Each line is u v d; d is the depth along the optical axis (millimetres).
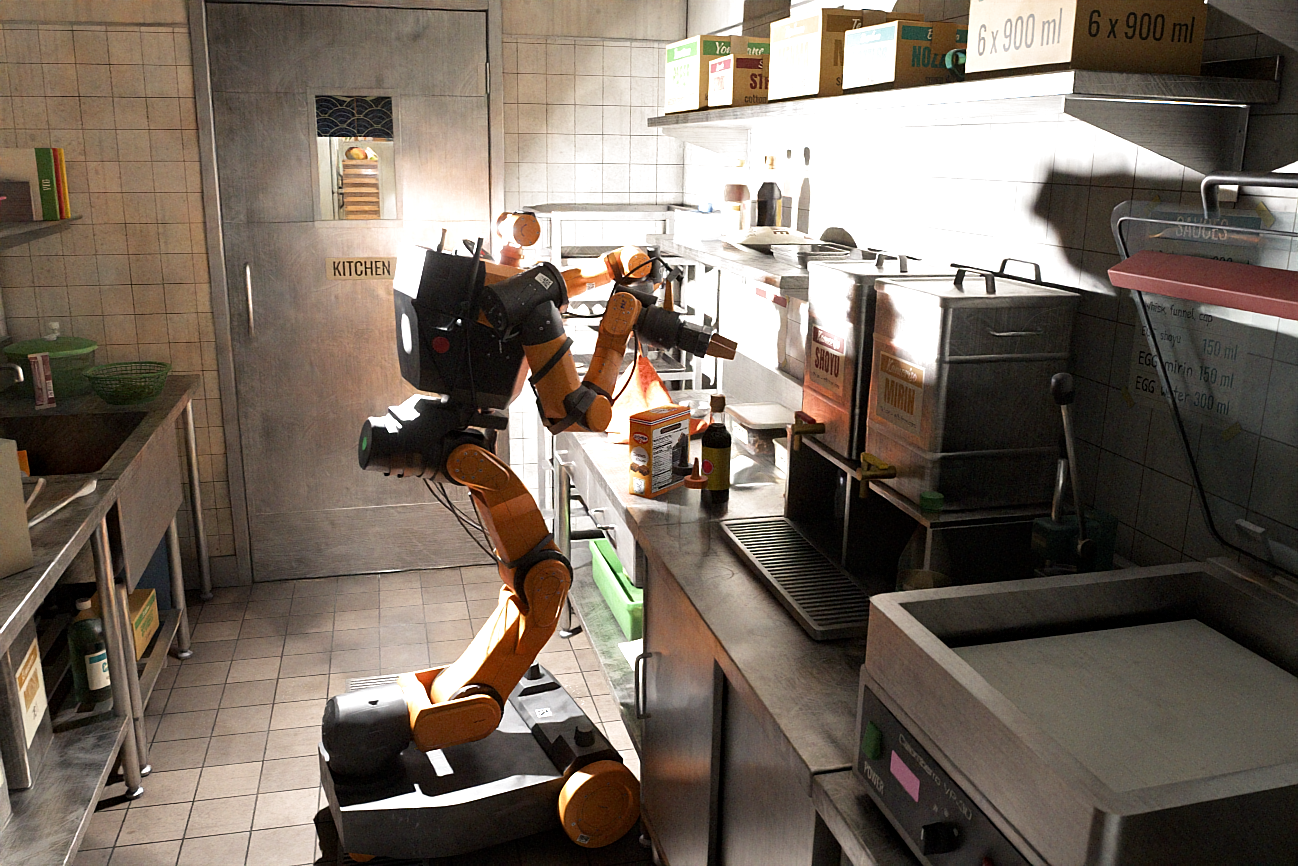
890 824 1178
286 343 3587
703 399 3223
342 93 3428
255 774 2617
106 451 2991
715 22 3348
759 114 2169
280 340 3580
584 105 3632
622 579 3261
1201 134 1309
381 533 3839
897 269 1909
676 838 2006
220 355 3536
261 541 3737
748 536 2011
